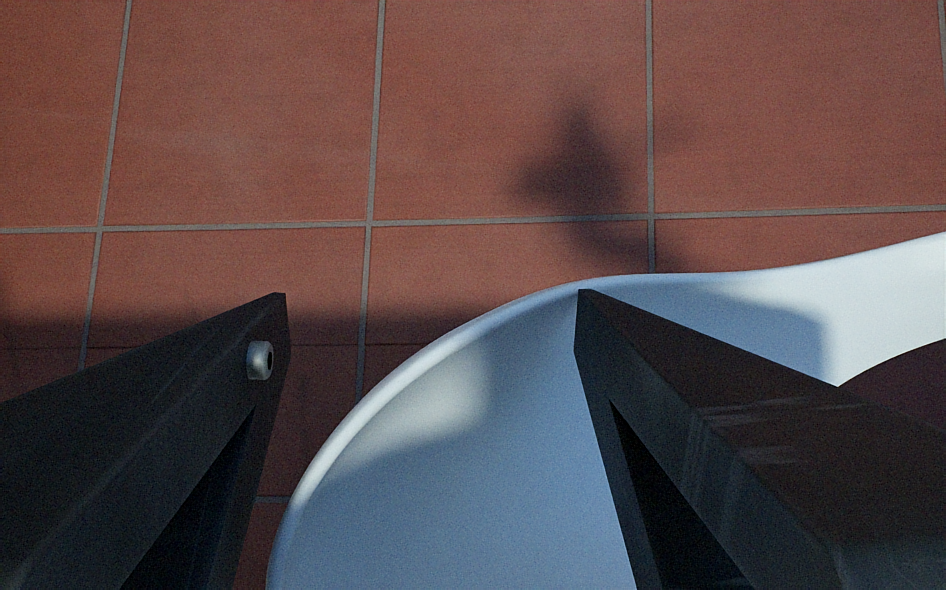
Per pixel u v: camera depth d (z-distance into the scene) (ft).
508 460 0.509
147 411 0.327
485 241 4.305
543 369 0.508
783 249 4.146
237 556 0.413
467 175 4.398
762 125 4.303
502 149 4.412
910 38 4.332
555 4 4.574
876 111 4.261
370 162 4.473
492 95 4.488
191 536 0.387
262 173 4.513
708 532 0.393
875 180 4.181
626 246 4.227
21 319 4.452
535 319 0.476
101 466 0.289
